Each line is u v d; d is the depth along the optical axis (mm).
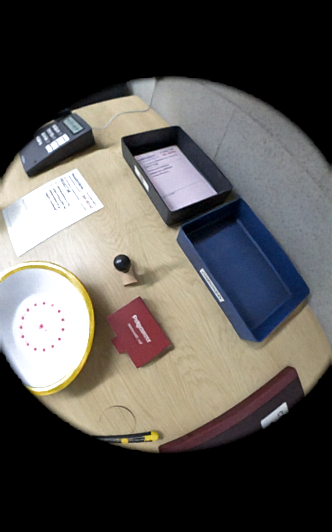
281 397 262
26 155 353
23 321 262
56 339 262
